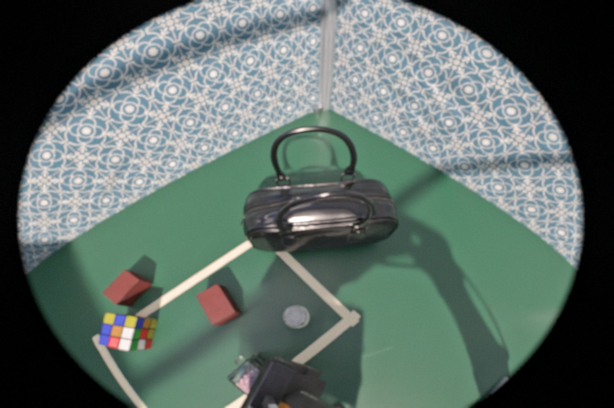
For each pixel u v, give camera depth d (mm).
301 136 755
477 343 427
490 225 565
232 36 459
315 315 474
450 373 402
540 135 397
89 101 384
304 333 456
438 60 449
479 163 554
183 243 568
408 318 463
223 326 467
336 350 438
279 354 437
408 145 688
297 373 284
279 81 637
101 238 583
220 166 698
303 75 670
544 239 535
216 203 627
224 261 541
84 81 346
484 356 412
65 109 360
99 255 557
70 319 470
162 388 402
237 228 585
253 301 492
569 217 443
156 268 536
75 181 483
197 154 661
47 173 422
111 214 618
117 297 452
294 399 253
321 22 546
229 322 471
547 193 461
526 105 379
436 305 473
